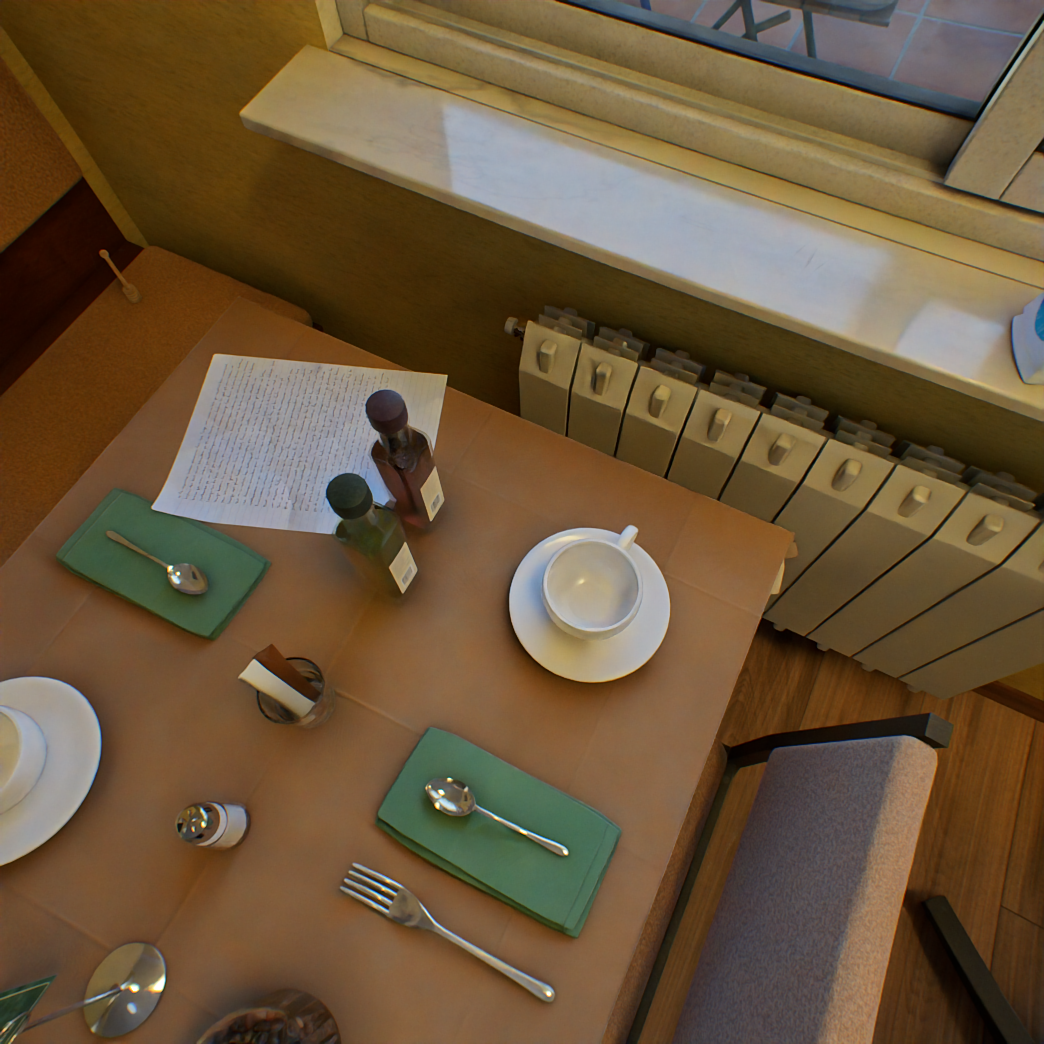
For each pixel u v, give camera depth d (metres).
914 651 1.174
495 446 0.832
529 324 0.965
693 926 1.292
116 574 0.759
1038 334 0.645
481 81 0.843
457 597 0.757
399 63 0.857
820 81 0.717
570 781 0.681
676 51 0.755
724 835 1.351
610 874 0.649
